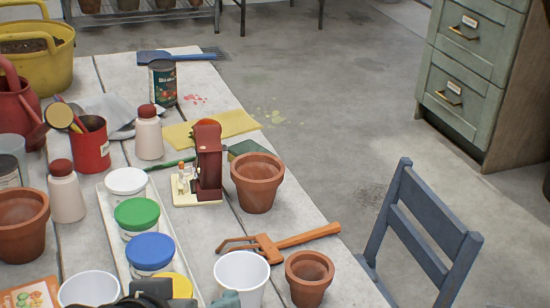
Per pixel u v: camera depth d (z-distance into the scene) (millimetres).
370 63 3016
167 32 3257
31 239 912
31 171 1158
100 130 1124
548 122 2148
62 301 774
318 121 2461
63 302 777
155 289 556
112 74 1556
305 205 1105
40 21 1520
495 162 2154
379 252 1776
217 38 3215
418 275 1698
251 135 1318
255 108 2535
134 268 891
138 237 922
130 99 1439
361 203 1983
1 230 869
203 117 1374
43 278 905
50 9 3325
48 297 870
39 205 950
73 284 798
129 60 1639
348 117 2504
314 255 891
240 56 3016
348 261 978
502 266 1748
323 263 886
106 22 3347
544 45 1934
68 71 1448
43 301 863
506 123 2064
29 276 915
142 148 1200
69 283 791
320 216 1078
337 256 988
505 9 1904
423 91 2393
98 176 1154
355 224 1885
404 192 1200
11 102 1158
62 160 1001
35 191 951
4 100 1157
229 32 3302
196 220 1052
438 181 2119
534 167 2230
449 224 1056
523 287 1676
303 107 2564
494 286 1674
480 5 2008
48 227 1017
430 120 2498
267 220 1061
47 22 1519
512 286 1678
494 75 1998
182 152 1243
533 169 2218
